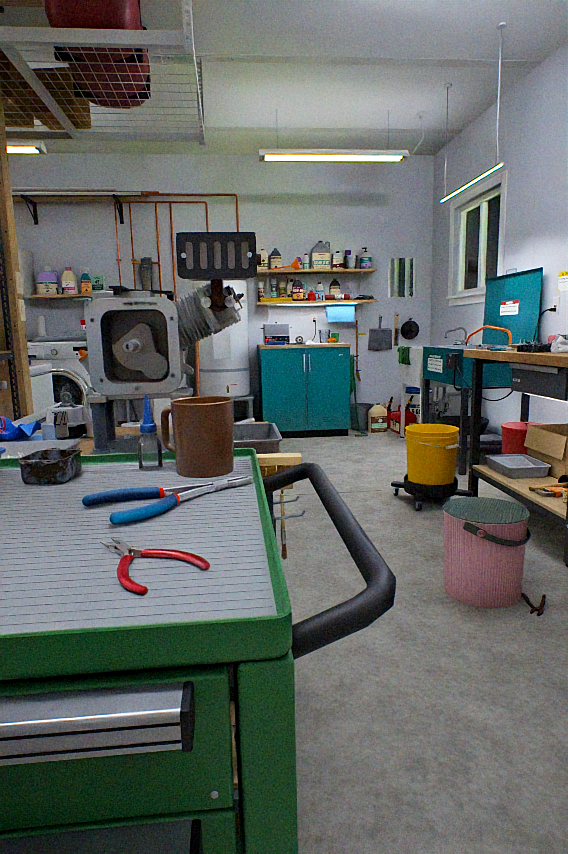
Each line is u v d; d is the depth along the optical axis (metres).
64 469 0.668
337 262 5.445
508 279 4.026
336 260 5.440
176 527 0.511
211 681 0.323
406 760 1.301
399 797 1.199
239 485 0.641
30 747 0.291
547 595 2.079
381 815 1.156
